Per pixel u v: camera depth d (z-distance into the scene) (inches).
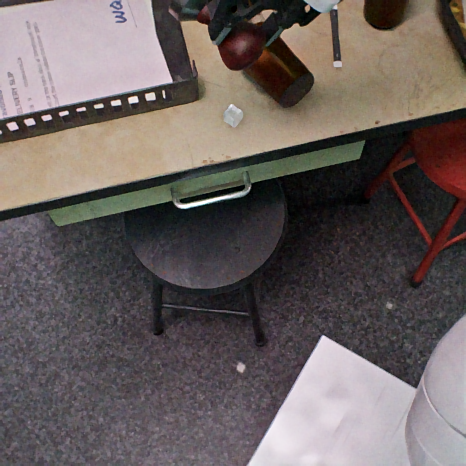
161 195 42.96
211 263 49.97
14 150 40.11
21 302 68.11
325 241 69.72
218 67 41.80
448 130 53.31
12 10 43.29
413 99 40.78
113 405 64.51
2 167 39.75
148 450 63.07
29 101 40.95
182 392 64.81
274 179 52.20
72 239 70.30
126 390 64.97
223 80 41.48
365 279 68.27
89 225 70.80
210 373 65.37
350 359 36.55
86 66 41.72
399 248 69.31
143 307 67.71
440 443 17.20
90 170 39.58
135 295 68.14
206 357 65.90
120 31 42.55
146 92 38.75
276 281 68.37
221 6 27.82
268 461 34.86
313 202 71.21
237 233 50.71
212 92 41.20
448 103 40.65
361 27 42.60
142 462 62.72
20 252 69.92
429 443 17.52
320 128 40.23
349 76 41.41
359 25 42.66
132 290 68.33
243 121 40.49
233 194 42.05
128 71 41.54
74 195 39.16
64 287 68.56
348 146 42.79
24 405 64.67
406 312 67.04
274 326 66.81
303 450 35.01
